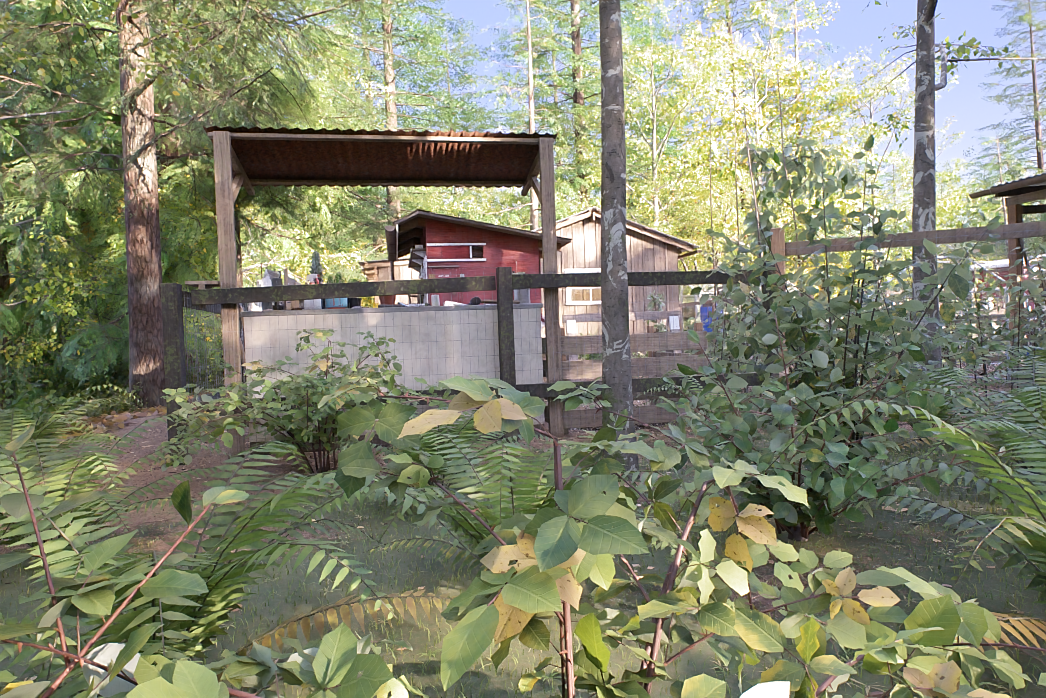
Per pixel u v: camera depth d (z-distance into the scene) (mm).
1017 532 1006
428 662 1289
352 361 3894
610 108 2787
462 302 6939
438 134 4060
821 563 1790
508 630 496
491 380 659
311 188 10296
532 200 22488
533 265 7074
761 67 23678
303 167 4350
